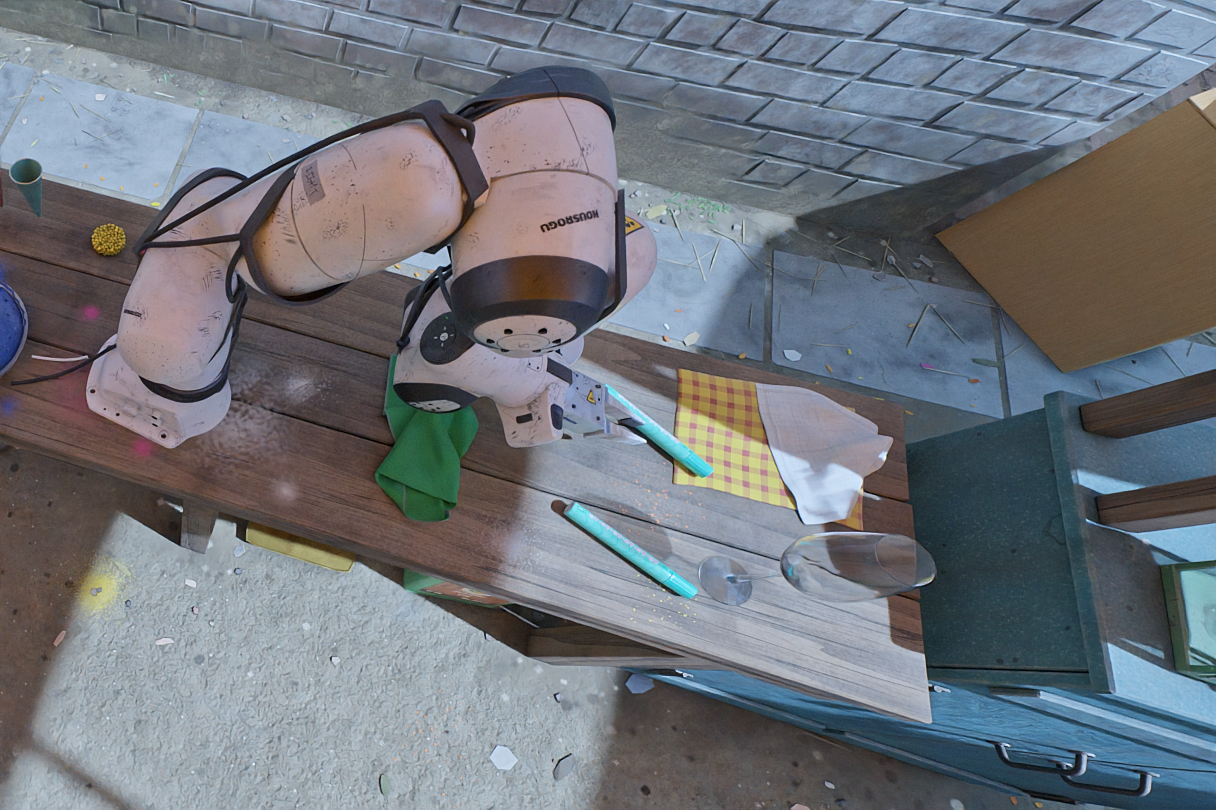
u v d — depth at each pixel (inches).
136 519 67.43
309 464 38.40
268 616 64.14
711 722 61.12
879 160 72.47
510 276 17.52
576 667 62.66
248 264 21.98
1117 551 32.28
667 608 35.66
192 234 25.55
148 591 64.90
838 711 50.28
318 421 39.36
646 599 35.82
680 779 59.44
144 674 62.19
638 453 38.78
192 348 24.85
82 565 65.74
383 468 37.73
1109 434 34.05
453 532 37.04
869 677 34.58
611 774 59.50
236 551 66.24
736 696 56.44
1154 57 58.60
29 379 39.87
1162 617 31.24
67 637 63.31
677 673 55.10
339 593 64.96
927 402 72.63
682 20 65.38
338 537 36.99
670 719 61.16
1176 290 65.42
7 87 87.82
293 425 39.24
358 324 41.68
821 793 59.27
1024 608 34.31
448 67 76.77
